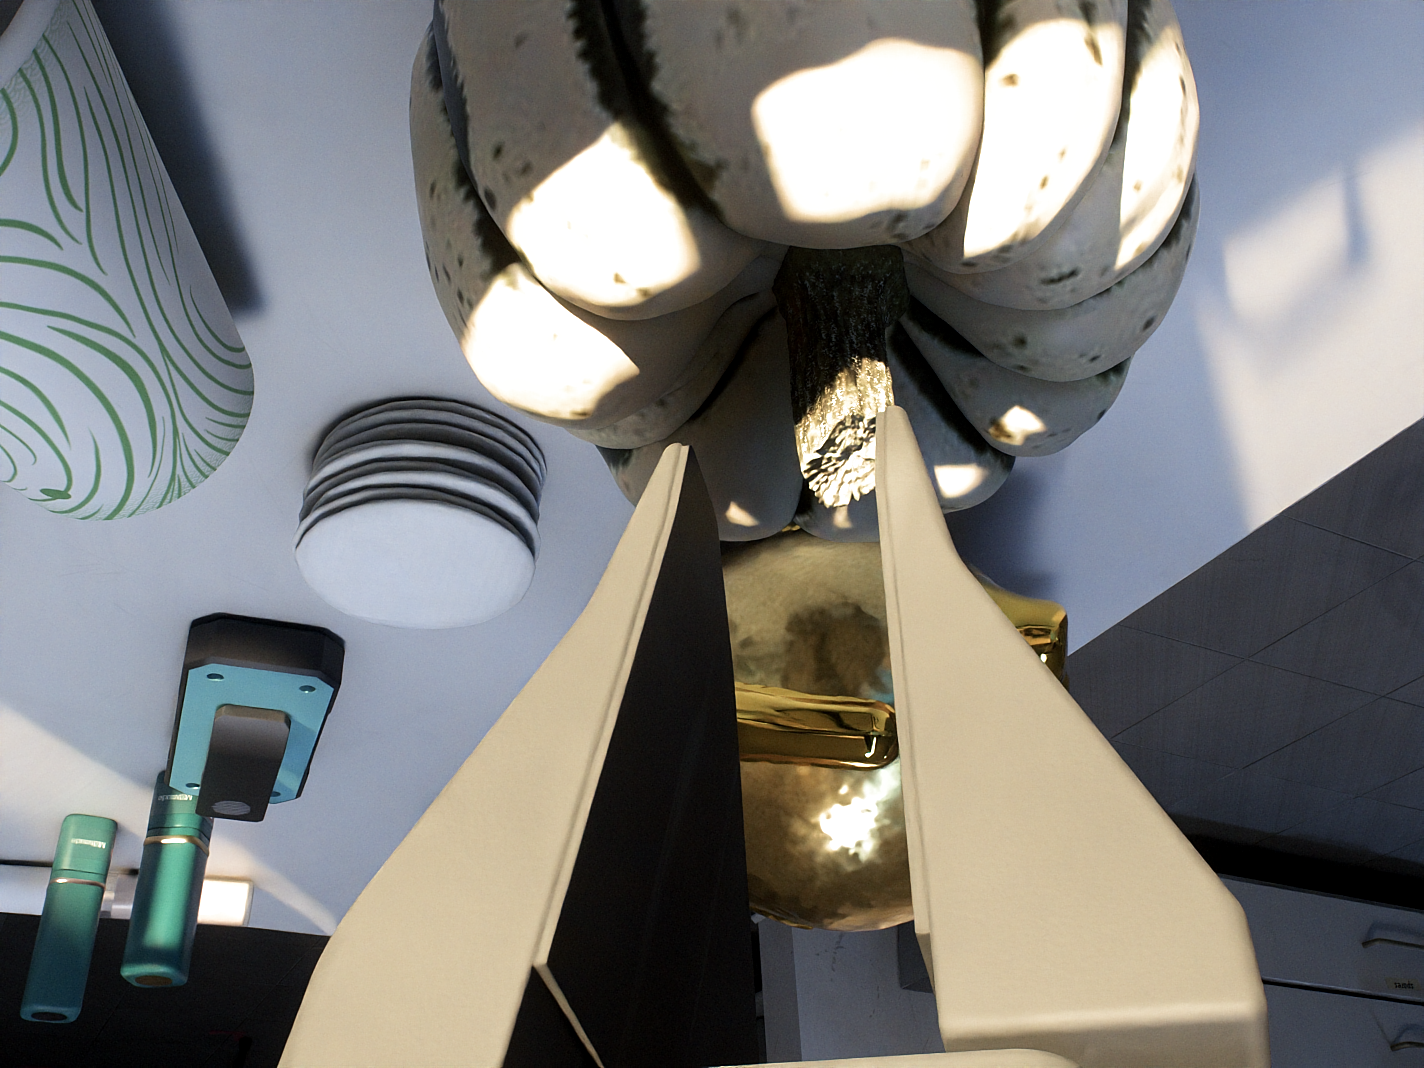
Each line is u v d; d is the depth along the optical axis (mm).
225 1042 3616
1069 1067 89
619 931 120
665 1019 129
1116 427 353
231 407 276
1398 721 2296
